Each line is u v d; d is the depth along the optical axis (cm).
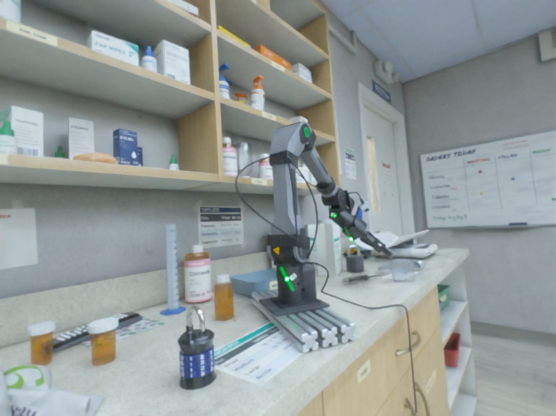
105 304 74.9
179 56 80.1
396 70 283.3
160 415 34.8
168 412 35.3
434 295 102.6
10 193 64.8
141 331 63.7
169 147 94.5
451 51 256.6
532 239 240.3
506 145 250.8
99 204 78.1
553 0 201.0
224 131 112.6
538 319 237.4
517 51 247.8
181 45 90.9
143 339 59.3
